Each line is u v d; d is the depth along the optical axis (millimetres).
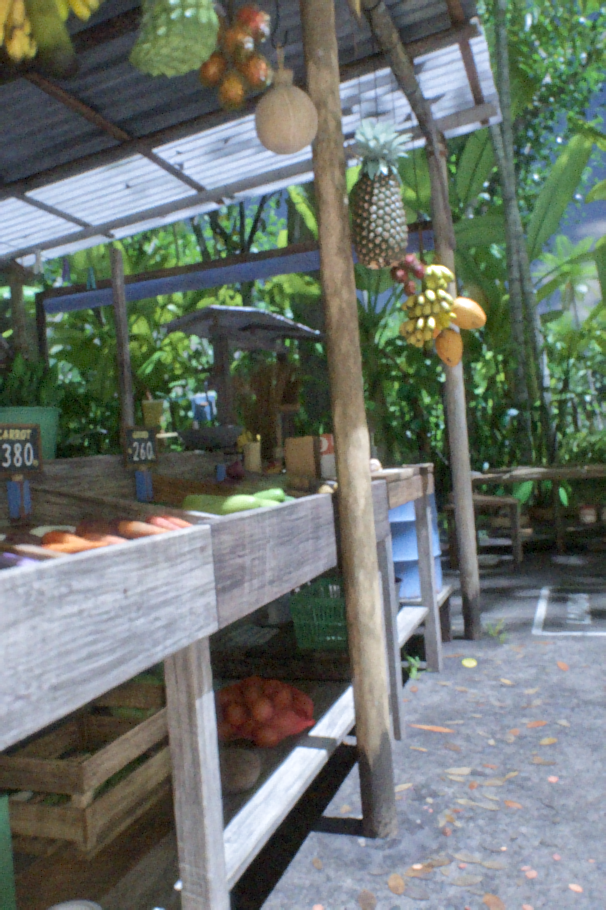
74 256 8119
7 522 1459
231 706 1790
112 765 1392
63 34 743
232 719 1775
